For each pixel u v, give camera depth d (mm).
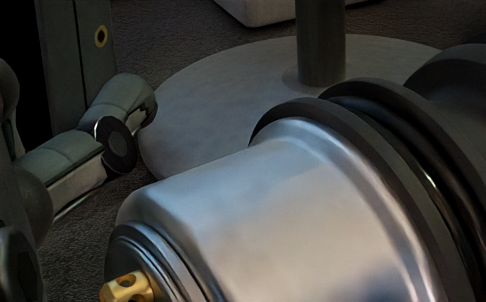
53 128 362
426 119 209
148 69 447
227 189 199
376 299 191
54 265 319
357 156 202
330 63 366
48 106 358
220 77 399
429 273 192
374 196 197
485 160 214
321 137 209
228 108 372
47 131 363
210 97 384
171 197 199
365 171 199
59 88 358
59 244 329
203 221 191
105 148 248
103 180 250
